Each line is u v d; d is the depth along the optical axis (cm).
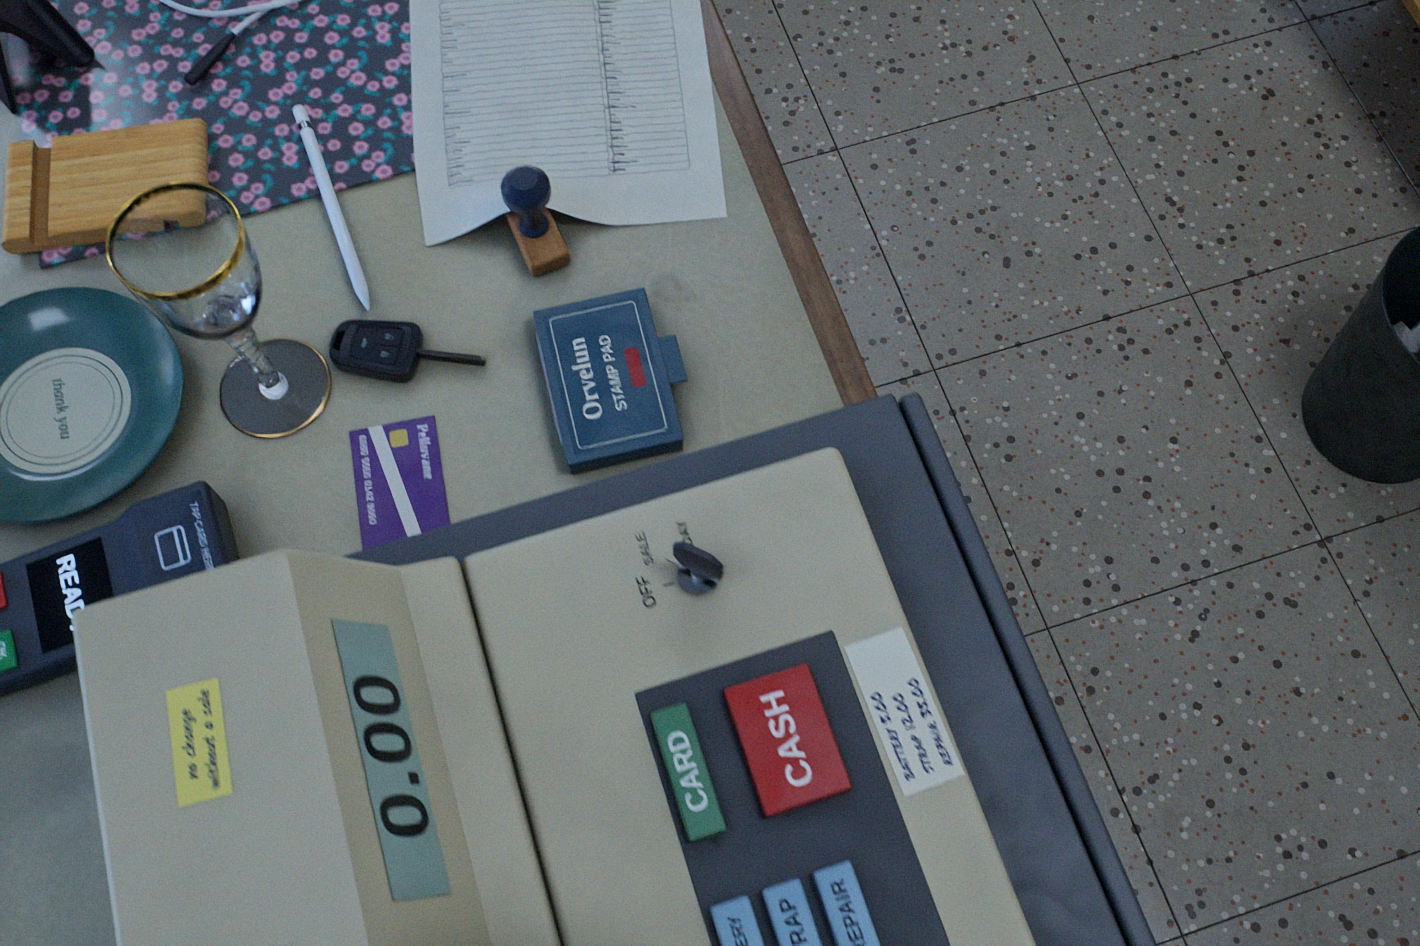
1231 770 166.5
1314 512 180.0
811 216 199.0
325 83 94.1
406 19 96.3
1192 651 172.6
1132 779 166.2
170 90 93.9
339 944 52.0
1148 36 211.9
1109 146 203.7
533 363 85.6
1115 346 190.1
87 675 56.2
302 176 91.0
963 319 192.0
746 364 85.5
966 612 67.2
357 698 57.6
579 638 64.0
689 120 93.0
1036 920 61.4
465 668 62.7
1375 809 164.6
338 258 88.8
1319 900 160.4
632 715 62.5
